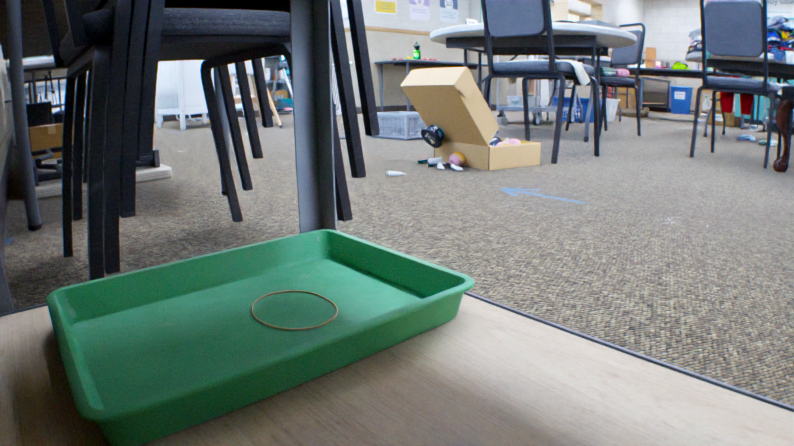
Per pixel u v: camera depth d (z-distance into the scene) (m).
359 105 7.027
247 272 0.529
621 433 0.274
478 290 0.807
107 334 0.392
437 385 0.336
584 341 0.389
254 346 0.382
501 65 2.328
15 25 1.055
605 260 0.934
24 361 0.345
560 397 0.316
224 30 0.743
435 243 1.058
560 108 2.137
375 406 0.314
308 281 0.516
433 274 0.463
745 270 0.852
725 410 0.282
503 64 2.320
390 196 1.526
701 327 0.645
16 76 1.089
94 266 0.650
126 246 1.057
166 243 1.077
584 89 9.095
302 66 0.607
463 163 2.116
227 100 1.165
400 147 2.820
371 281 0.515
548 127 4.426
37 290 0.796
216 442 0.274
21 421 0.272
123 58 0.621
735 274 0.835
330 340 0.330
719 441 0.254
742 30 2.141
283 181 1.812
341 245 0.569
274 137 3.647
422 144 2.965
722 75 2.552
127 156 0.655
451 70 1.881
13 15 1.045
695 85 9.959
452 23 7.860
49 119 3.022
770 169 2.199
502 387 0.331
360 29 0.872
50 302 0.378
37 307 0.448
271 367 0.311
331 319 0.426
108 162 0.639
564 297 0.770
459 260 0.951
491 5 2.220
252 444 0.274
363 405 0.315
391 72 7.244
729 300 0.726
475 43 3.333
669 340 0.617
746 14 2.091
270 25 0.789
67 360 0.289
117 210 0.660
